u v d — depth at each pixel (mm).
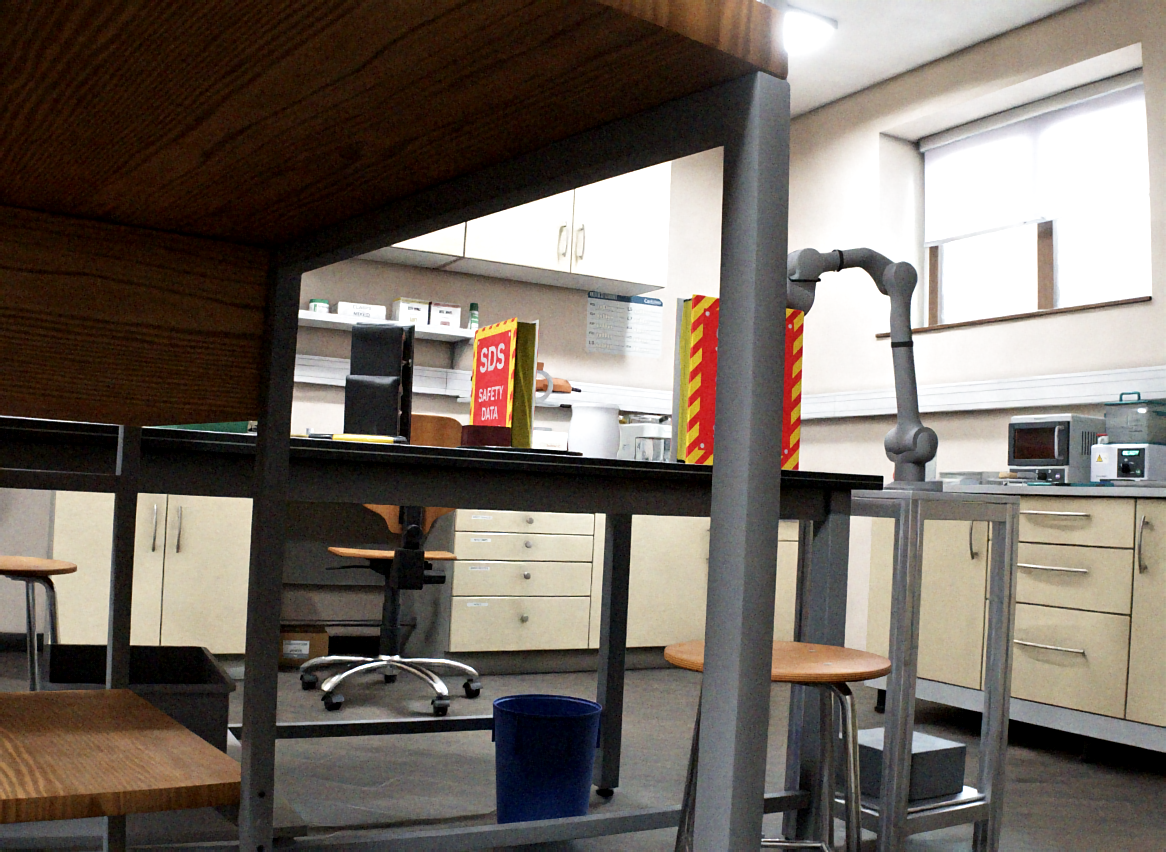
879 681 3779
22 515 4006
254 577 921
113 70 531
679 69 509
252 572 926
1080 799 2608
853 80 4906
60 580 3491
